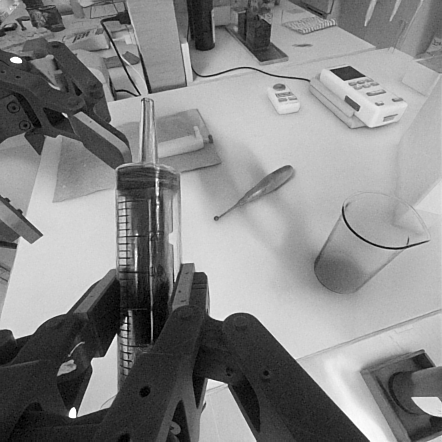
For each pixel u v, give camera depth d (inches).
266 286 13.53
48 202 18.39
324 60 30.37
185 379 2.35
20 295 14.04
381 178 17.89
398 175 17.54
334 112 22.75
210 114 24.45
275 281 13.67
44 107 5.49
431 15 75.26
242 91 26.88
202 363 3.06
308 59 30.82
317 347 11.61
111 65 38.26
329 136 21.21
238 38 36.37
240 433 33.23
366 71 27.99
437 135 13.57
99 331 3.69
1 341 2.99
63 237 16.35
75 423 2.08
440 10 74.84
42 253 15.68
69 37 44.98
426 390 27.85
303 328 12.14
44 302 13.70
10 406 2.00
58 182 19.52
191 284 4.22
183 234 15.93
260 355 2.51
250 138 21.69
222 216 16.63
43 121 5.80
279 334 12.04
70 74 5.80
